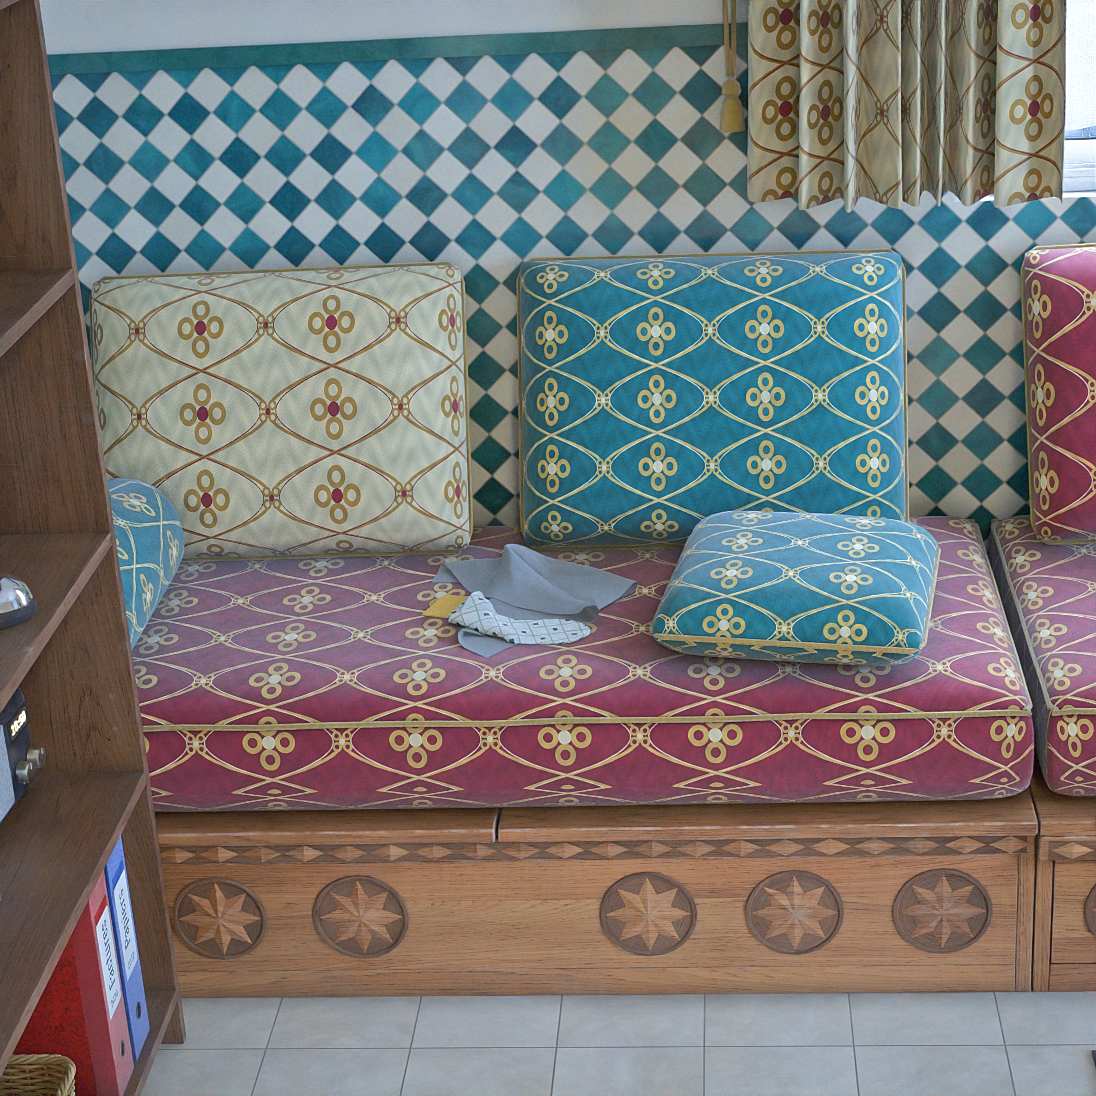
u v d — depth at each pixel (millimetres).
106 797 2784
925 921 2972
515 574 3172
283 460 3267
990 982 3005
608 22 3210
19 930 2499
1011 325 3342
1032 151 3039
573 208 3321
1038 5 2972
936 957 2996
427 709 2913
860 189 3139
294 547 3321
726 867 2965
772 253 3282
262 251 3382
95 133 3329
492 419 3461
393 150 3306
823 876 2959
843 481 3207
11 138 2533
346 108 3287
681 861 2966
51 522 2717
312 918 3043
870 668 2907
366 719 2916
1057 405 3199
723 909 2990
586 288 3243
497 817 2987
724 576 2920
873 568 2916
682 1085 2857
